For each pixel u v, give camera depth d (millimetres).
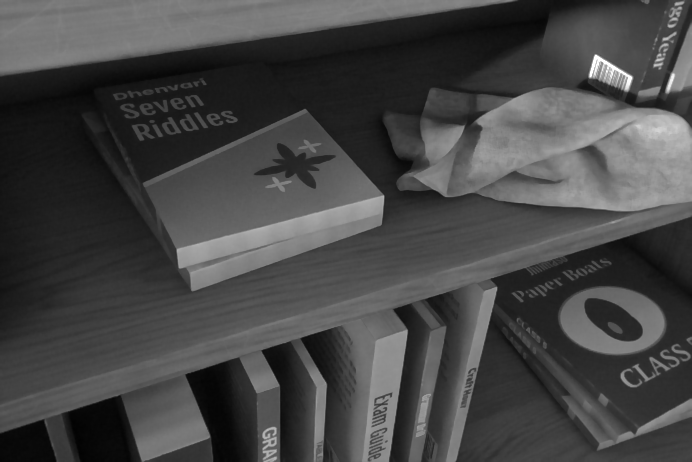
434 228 460
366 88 600
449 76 624
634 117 494
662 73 560
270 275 418
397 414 631
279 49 622
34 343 370
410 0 269
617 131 513
